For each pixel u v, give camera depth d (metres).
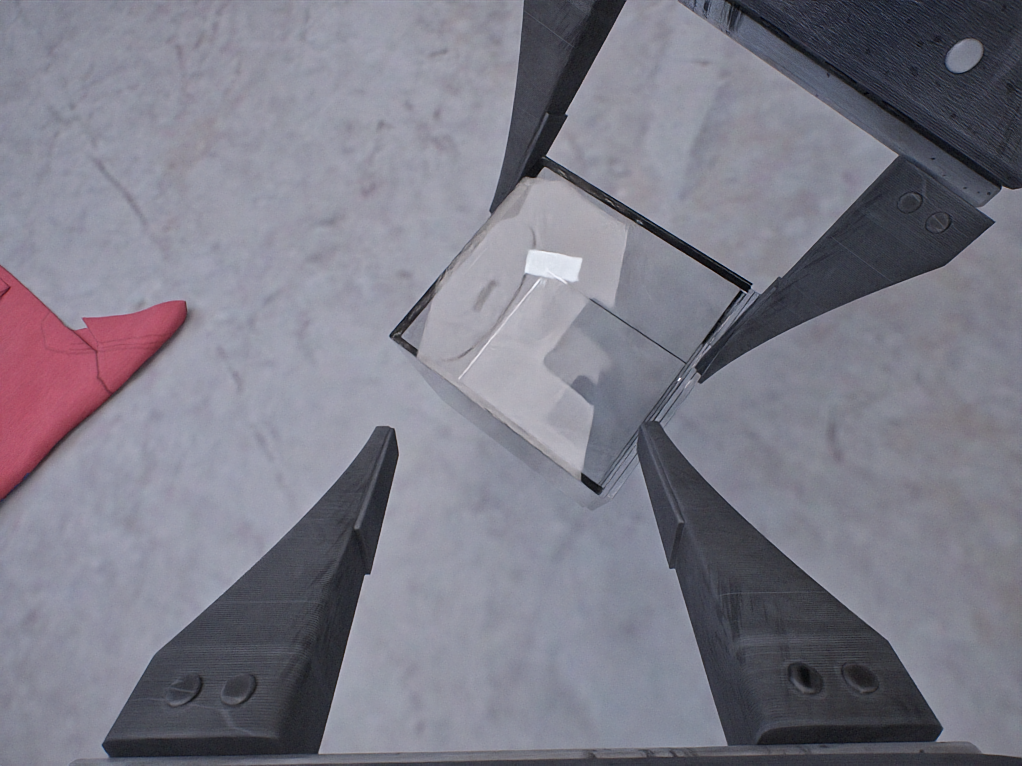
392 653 0.268
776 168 0.310
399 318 0.315
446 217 0.328
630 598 0.261
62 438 0.321
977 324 0.274
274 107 0.367
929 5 0.103
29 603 0.297
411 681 0.263
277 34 0.384
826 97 0.126
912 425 0.266
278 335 0.321
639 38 0.345
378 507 0.118
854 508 0.259
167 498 0.303
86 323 0.336
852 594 0.250
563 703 0.253
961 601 0.244
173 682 0.076
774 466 0.269
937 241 0.123
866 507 0.259
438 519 0.282
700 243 0.304
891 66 0.109
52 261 0.356
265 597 0.089
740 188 0.310
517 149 0.165
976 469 0.257
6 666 0.290
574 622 0.261
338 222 0.337
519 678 0.258
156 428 0.315
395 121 0.351
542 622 0.263
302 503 0.293
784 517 0.262
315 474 0.296
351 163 0.347
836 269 0.135
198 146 0.366
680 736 0.244
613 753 0.072
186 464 0.307
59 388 0.321
